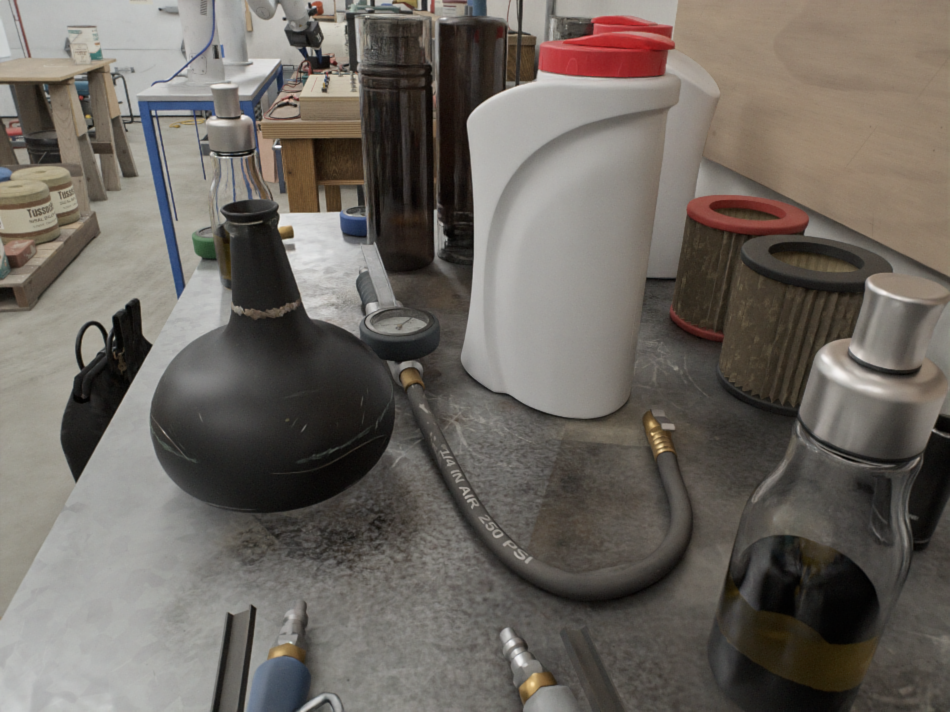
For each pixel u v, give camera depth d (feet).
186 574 1.203
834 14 1.981
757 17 2.362
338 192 10.478
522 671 0.977
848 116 1.949
